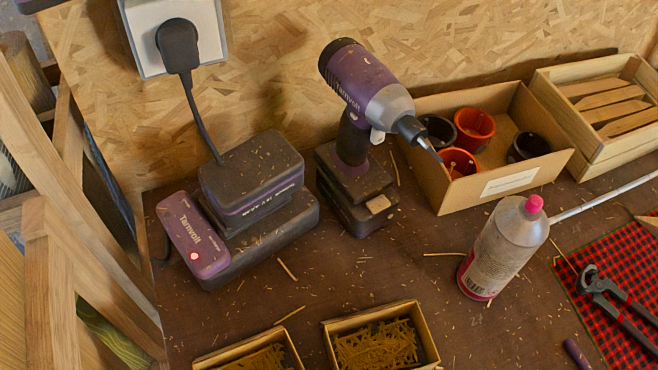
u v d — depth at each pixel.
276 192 0.530
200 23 0.397
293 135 0.685
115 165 0.597
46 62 0.626
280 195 0.541
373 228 0.601
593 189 0.673
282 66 0.570
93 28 0.424
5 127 0.357
